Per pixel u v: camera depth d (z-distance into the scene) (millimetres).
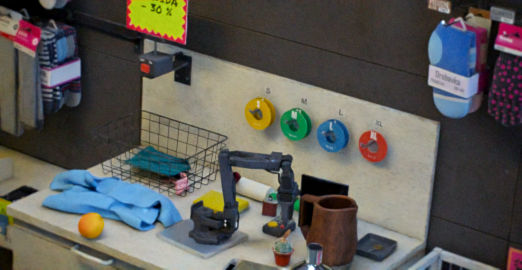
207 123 3966
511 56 3209
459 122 3501
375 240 3618
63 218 3642
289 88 3760
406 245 3618
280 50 3764
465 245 3594
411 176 3610
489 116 3446
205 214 3533
